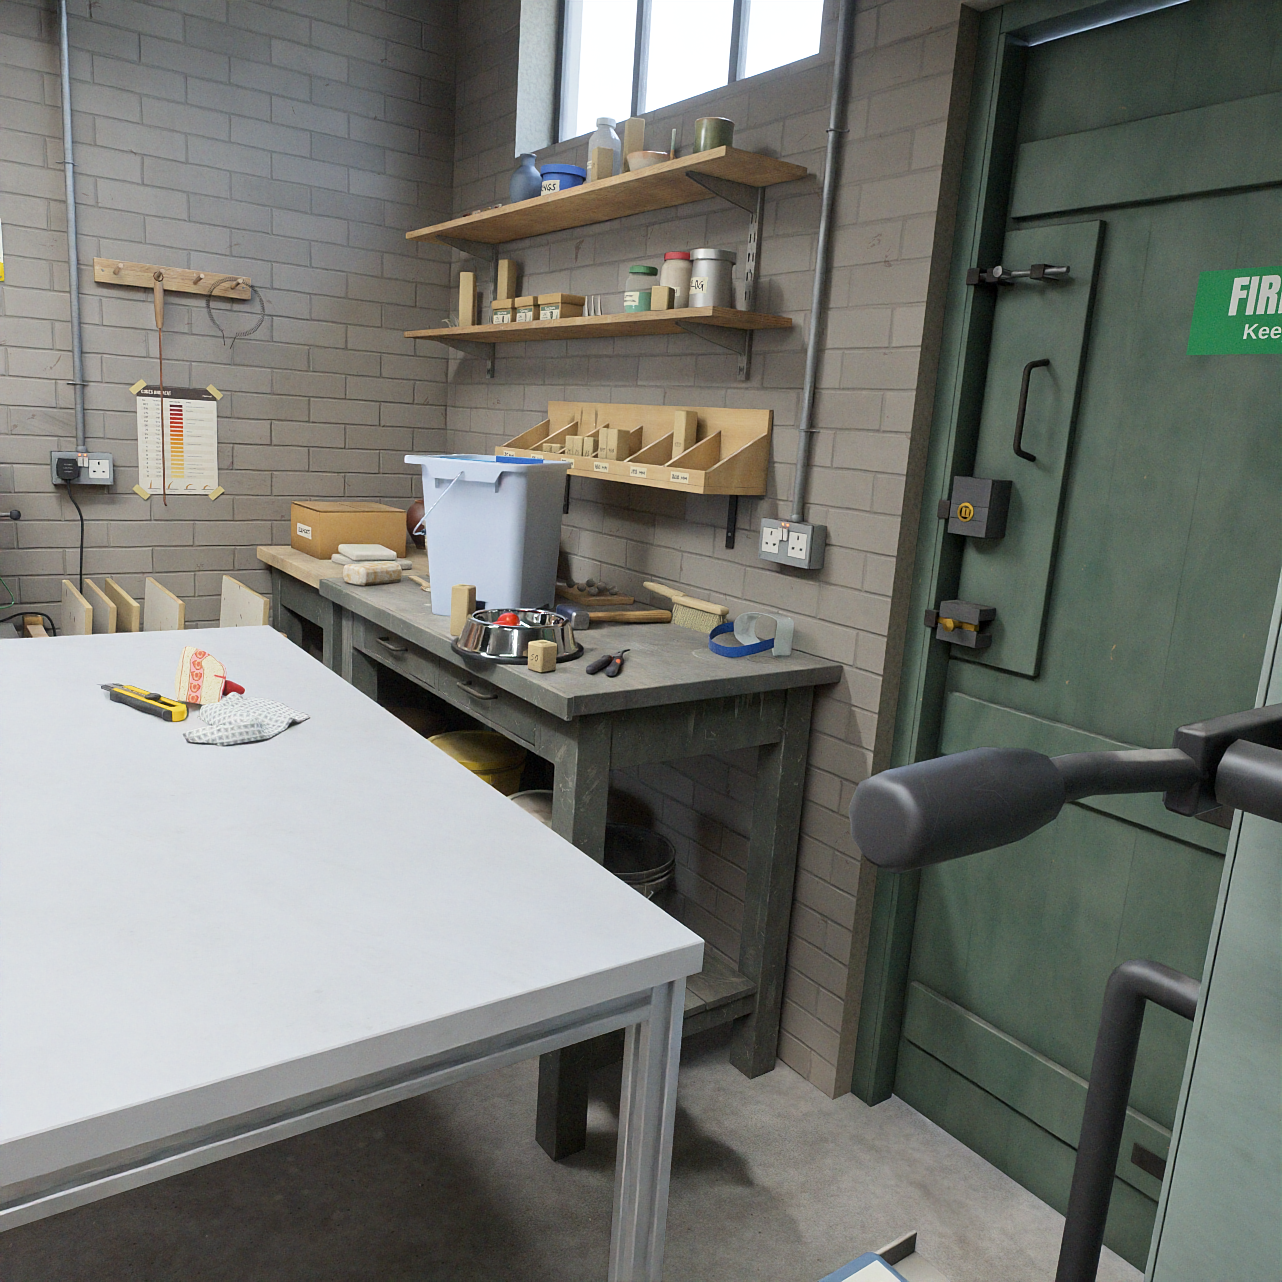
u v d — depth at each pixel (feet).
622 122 8.152
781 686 6.305
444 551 7.176
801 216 6.637
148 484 9.507
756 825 6.848
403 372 10.701
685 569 7.861
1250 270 4.827
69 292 8.855
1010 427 5.847
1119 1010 1.564
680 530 7.881
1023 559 5.833
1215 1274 1.343
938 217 5.803
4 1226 2.193
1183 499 5.148
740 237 7.120
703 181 6.611
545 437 9.272
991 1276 5.538
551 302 8.243
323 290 10.071
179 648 6.324
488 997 2.766
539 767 9.917
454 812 4.026
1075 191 5.439
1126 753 1.023
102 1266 5.230
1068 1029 5.864
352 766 4.462
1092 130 5.342
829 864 6.806
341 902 3.239
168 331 9.358
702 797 7.870
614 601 8.158
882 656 6.319
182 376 9.500
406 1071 2.717
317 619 9.137
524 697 5.773
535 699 5.672
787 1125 6.639
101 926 2.999
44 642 6.252
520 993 2.800
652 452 7.627
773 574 7.066
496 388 10.134
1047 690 5.835
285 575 9.826
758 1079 7.090
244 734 4.649
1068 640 5.710
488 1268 5.374
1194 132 4.931
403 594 8.026
